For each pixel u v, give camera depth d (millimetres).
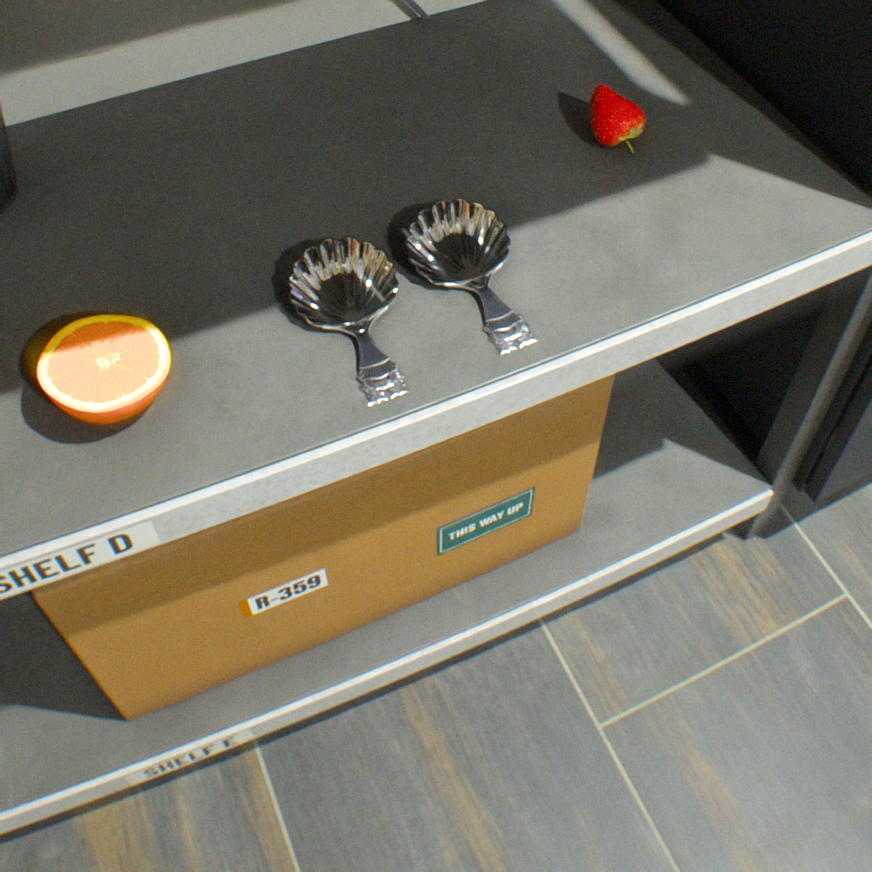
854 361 811
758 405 974
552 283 641
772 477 924
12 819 718
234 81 812
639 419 993
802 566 983
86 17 756
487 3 894
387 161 734
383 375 583
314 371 591
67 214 696
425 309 626
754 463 987
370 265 641
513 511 808
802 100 788
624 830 799
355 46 846
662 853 783
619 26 863
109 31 772
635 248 662
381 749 859
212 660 757
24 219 693
